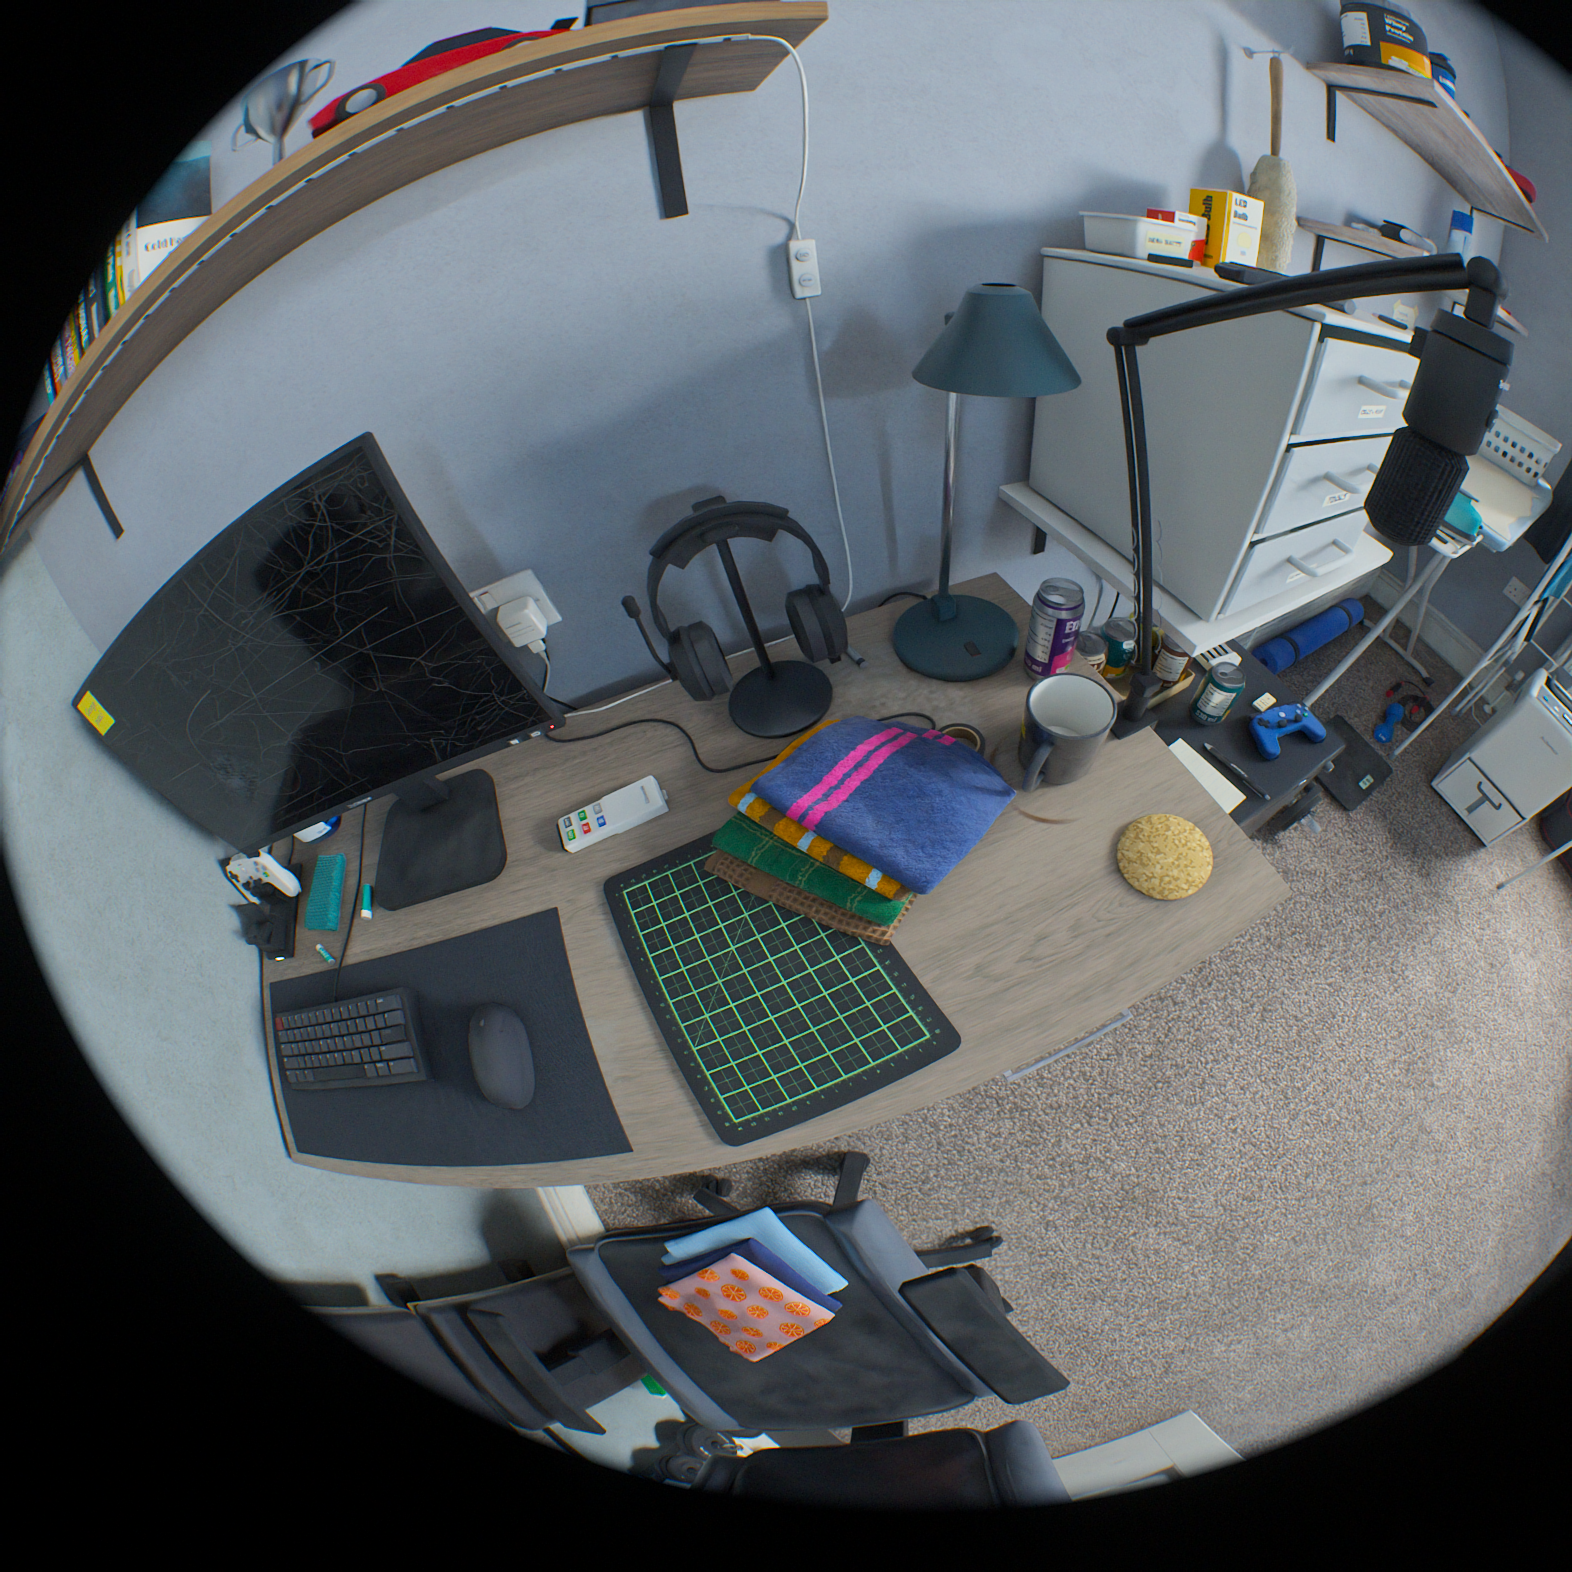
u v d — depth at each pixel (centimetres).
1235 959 98.9
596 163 24.9
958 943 43.1
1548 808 99.3
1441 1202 36.0
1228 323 32.8
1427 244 38.4
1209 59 26.1
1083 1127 77.4
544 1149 26.9
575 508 49.3
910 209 39.4
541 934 42.3
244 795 27.7
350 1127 20.8
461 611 32.2
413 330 27.8
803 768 49.2
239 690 23.2
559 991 38.5
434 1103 27.2
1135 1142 73.3
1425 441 18.6
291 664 25.6
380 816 50.5
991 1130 78.8
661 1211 61.9
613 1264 29.5
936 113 31.1
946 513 54.7
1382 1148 56.2
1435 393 16.5
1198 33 22.3
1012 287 30.3
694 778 55.5
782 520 44.6
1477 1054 63.7
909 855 42.9
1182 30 22.2
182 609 16.2
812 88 25.8
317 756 31.6
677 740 59.0
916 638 66.1
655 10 10.0
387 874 43.9
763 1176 71.1
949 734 57.2
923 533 72.8
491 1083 28.4
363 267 20.3
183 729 20.0
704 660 49.2
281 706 26.8
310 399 25.3
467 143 15.4
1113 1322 39.7
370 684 31.2
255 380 19.7
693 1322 24.0
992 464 68.6
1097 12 20.7
